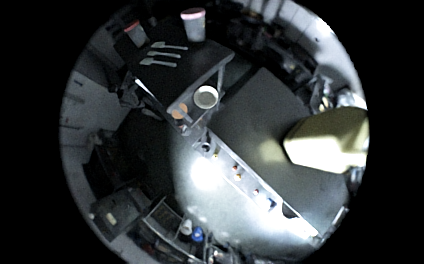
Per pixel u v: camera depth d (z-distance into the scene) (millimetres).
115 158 1641
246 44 2074
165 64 350
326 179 278
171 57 362
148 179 1797
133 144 1903
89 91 798
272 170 295
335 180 272
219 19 1648
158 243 813
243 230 1616
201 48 367
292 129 294
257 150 305
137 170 1822
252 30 1391
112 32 1510
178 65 354
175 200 1738
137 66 363
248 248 1510
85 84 666
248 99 329
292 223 833
